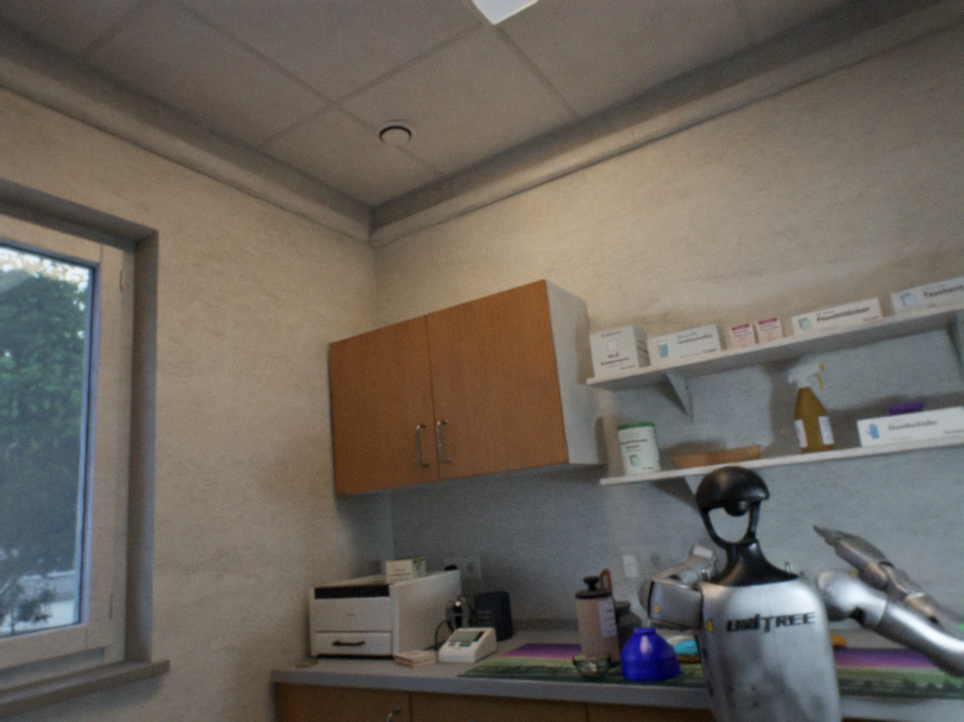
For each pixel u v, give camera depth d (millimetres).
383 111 2186
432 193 2681
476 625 2036
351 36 1838
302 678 1859
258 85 1999
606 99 2244
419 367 2176
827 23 1948
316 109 2140
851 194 1847
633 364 1912
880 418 1569
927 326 1634
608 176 2263
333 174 2541
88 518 1710
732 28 1961
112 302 1871
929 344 1697
